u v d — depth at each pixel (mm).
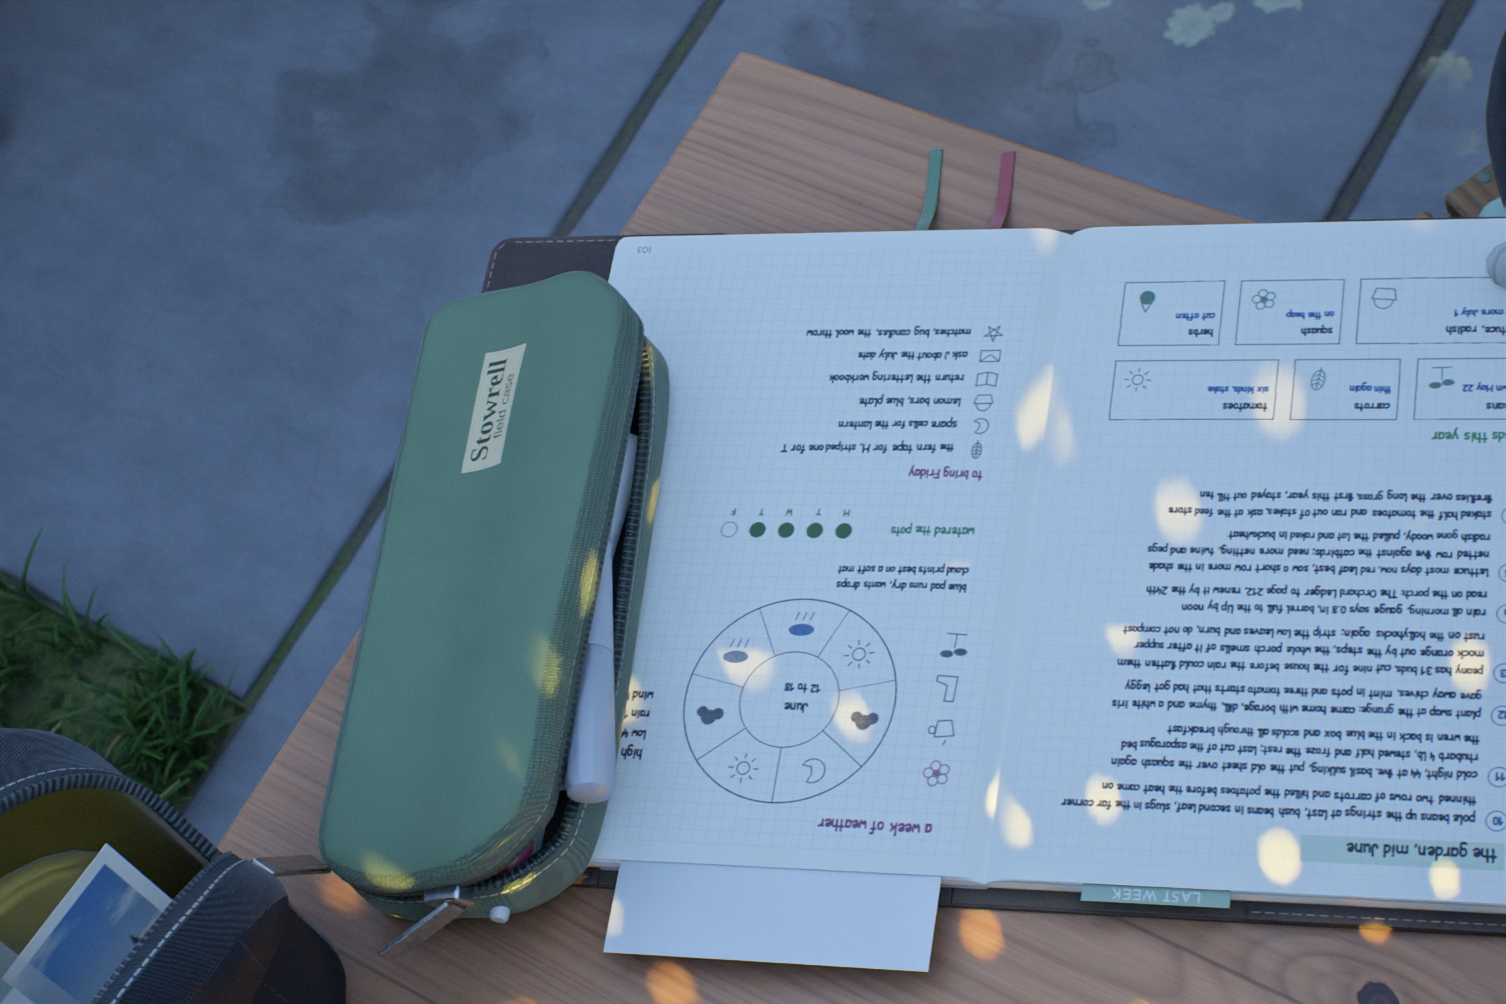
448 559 882
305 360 1952
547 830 860
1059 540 861
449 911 838
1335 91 1827
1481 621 812
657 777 861
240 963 742
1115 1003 800
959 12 1939
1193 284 891
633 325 895
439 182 1994
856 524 883
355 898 881
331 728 912
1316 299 876
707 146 981
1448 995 775
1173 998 796
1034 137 1874
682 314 938
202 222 2036
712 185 973
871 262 928
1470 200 1231
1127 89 1871
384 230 1987
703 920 835
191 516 1915
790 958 822
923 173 951
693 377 925
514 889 838
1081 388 884
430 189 1993
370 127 2035
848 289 925
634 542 878
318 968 834
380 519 1873
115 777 786
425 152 2010
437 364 920
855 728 850
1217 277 890
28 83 2147
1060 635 846
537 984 850
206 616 1873
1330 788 801
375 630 878
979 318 906
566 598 844
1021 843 819
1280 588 834
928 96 1913
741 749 857
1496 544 822
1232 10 1879
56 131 2116
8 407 2003
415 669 866
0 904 765
